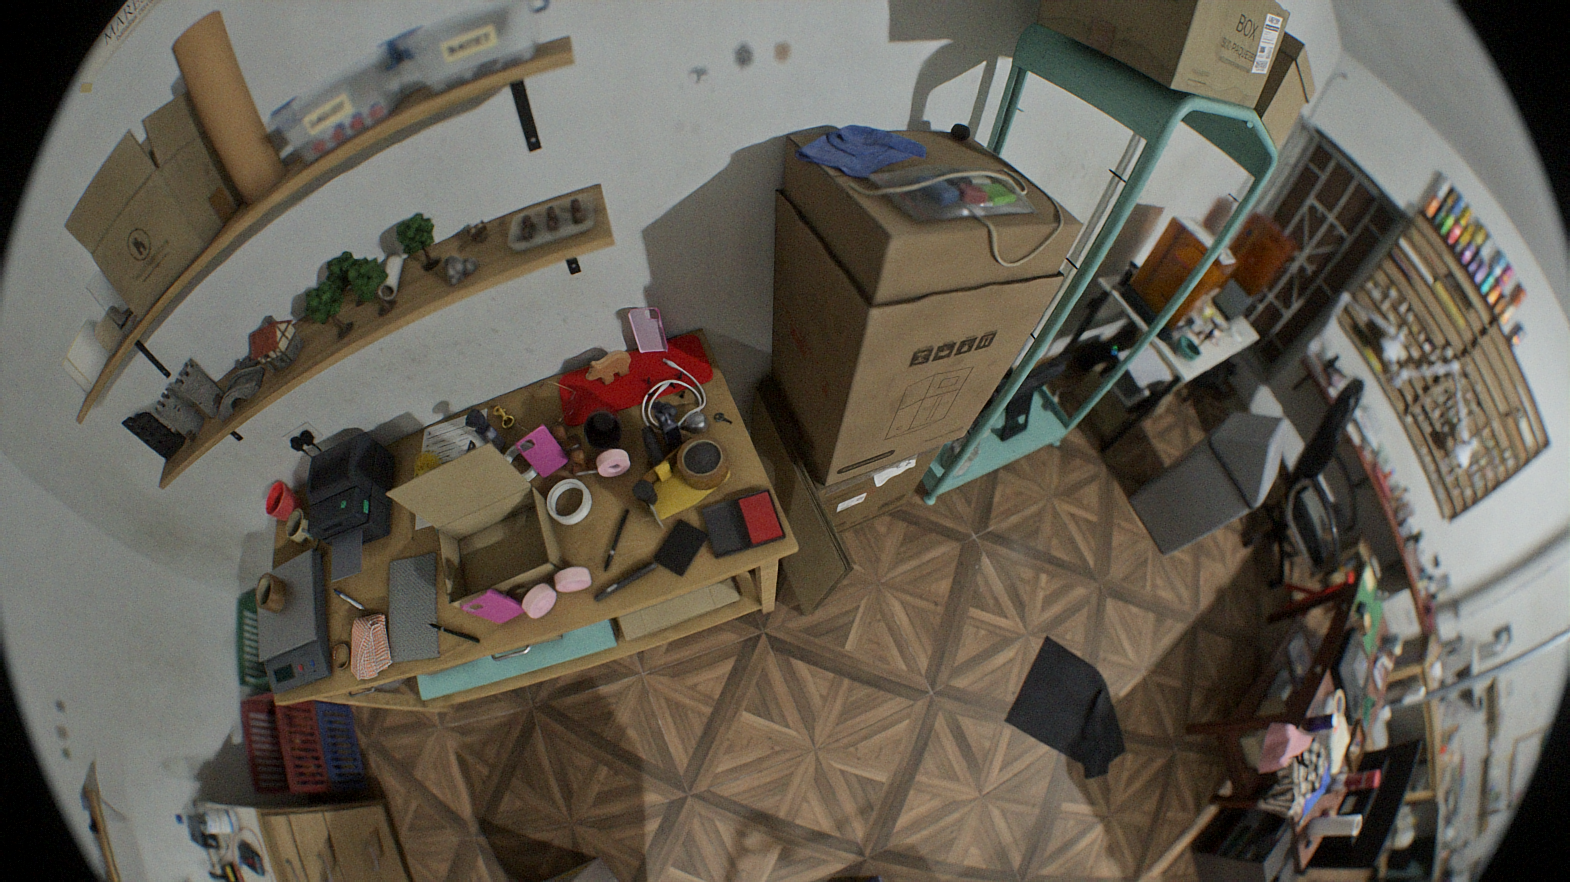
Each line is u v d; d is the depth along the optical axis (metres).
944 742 1.407
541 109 0.548
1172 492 1.634
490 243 0.629
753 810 1.274
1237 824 0.954
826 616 1.636
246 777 0.613
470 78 0.358
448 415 1.007
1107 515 1.878
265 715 0.858
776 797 1.302
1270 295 1.918
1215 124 0.740
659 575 0.847
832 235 0.741
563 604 0.803
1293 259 1.636
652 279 0.976
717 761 1.357
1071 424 1.900
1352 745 0.574
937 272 0.680
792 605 1.652
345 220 0.492
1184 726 1.353
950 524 1.835
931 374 0.938
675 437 0.942
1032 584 1.711
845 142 0.738
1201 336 1.539
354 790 1.025
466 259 0.575
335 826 0.709
